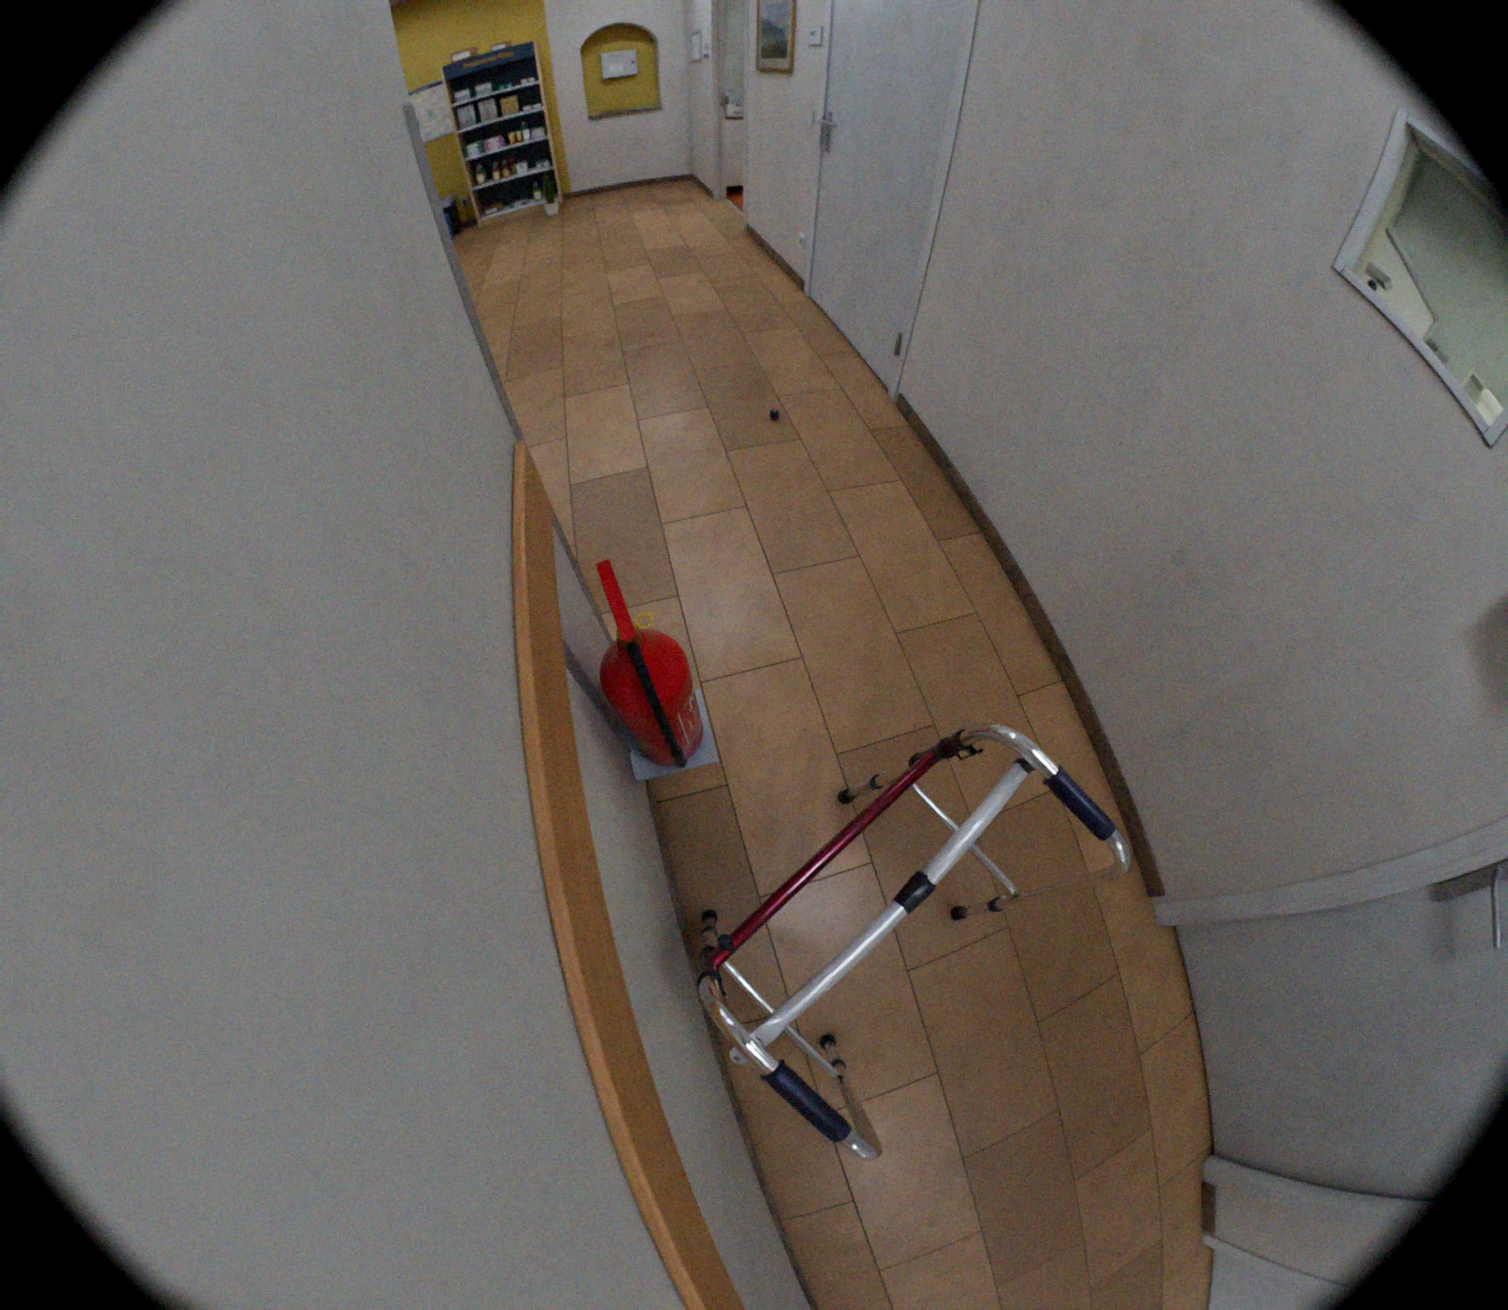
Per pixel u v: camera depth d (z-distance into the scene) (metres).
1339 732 0.544
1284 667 0.674
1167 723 1.040
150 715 0.084
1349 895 0.477
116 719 0.070
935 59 0.827
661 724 0.801
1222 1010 0.826
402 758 0.240
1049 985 1.042
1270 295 0.453
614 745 0.950
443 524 0.362
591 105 3.081
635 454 1.846
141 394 0.075
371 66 0.149
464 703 0.343
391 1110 0.120
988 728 0.597
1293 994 0.596
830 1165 0.850
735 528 1.679
